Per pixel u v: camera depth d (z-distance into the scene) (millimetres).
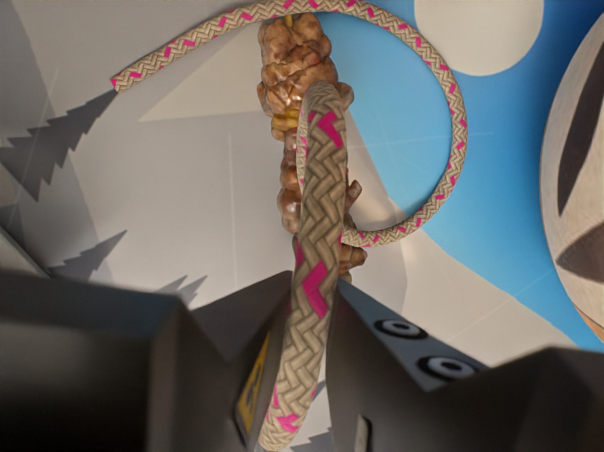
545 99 300
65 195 269
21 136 262
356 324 81
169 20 265
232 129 277
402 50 284
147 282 281
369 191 292
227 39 270
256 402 75
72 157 267
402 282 303
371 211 294
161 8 263
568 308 321
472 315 312
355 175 290
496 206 305
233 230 284
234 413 60
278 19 255
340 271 270
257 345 68
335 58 280
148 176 274
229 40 270
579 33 298
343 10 260
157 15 263
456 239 304
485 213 304
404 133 291
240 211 283
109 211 273
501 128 299
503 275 312
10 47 255
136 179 273
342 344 89
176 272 283
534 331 320
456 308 310
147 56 259
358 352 79
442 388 50
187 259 283
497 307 314
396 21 270
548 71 298
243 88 275
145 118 270
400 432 59
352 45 280
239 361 58
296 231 268
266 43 253
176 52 258
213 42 269
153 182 275
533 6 292
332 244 98
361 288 300
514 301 315
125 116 268
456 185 299
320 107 113
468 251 306
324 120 109
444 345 71
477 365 64
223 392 53
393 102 287
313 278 96
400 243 299
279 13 251
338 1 256
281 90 253
